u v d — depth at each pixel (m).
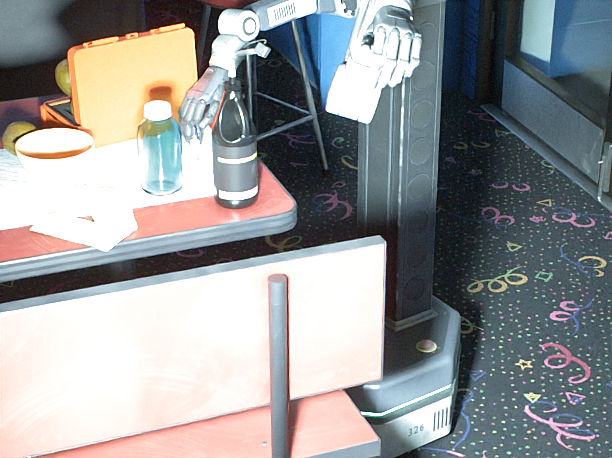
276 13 3.131
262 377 2.514
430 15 3.075
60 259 2.677
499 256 4.264
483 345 3.837
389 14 2.297
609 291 4.103
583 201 4.593
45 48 4.205
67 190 2.891
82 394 2.382
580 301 4.050
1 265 2.633
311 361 2.541
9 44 4.186
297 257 2.430
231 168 2.792
